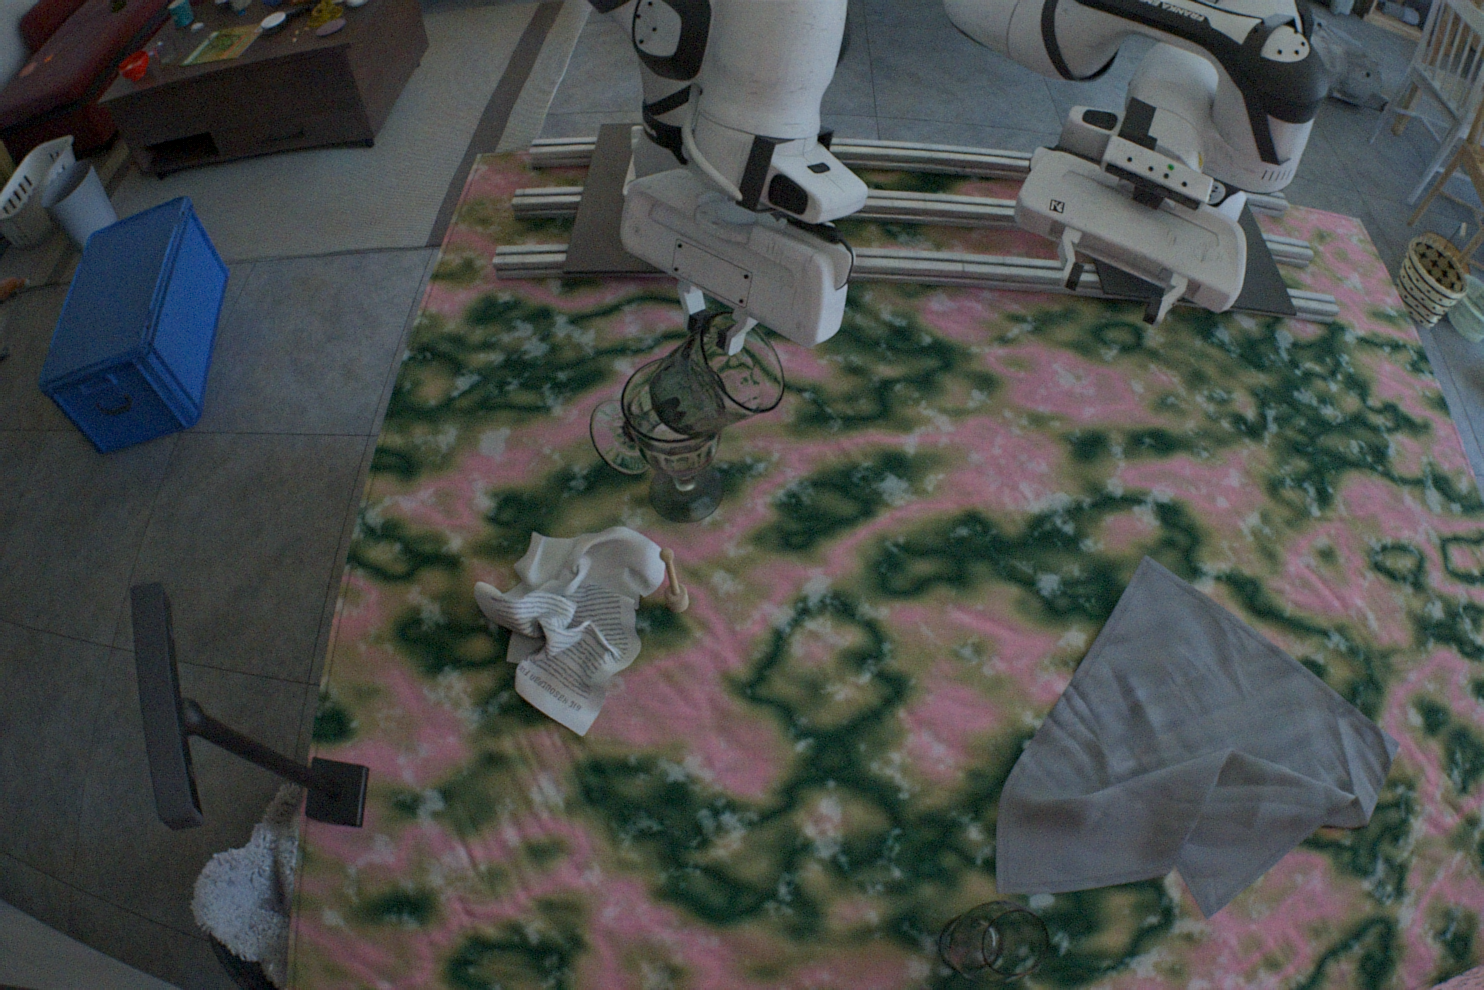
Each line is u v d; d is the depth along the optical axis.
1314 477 0.890
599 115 2.476
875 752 0.736
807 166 0.574
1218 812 0.686
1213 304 0.640
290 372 1.960
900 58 2.675
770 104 0.546
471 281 1.015
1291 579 0.822
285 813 1.369
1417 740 0.717
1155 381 0.954
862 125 2.459
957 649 0.787
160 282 1.715
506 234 1.058
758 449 0.895
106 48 2.331
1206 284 0.624
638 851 0.686
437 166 2.354
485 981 0.615
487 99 2.533
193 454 1.830
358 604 0.794
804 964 0.637
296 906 0.632
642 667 0.773
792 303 0.623
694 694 0.761
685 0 0.539
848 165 1.125
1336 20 3.317
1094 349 0.976
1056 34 0.721
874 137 2.428
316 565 1.691
